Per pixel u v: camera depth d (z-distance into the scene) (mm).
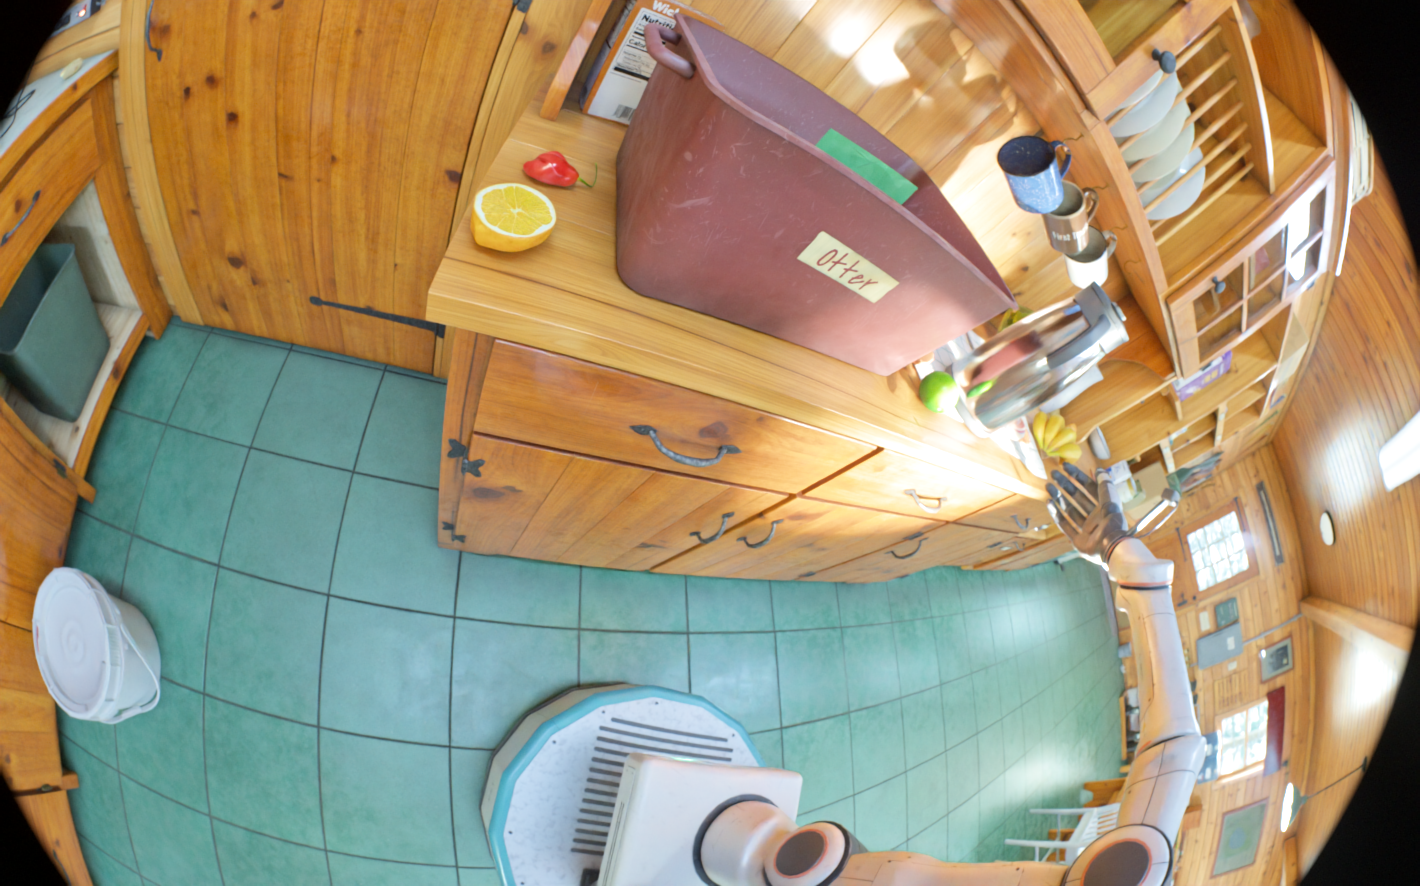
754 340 434
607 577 1187
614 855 456
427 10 383
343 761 658
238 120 408
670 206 299
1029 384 524
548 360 385
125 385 609
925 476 655
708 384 403
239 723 553
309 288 817
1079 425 1036
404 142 577
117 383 544
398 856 604
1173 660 247
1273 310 402
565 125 463
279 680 660
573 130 465
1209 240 388
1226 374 844
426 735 789
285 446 877
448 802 734
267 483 819
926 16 415
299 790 563
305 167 555
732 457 566
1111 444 1317
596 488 638
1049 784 1773
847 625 1518
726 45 377
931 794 1348
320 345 995
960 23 390
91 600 298
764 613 1374
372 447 1007
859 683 1429
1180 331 549
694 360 380
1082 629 2808
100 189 270
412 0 360
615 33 407
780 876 361
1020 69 360
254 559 736
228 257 662
